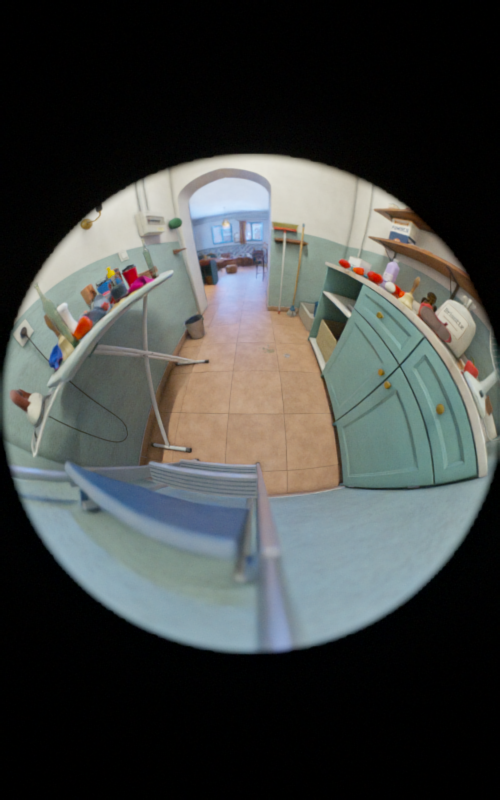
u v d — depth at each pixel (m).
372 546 0.087
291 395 1.071
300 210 0.380
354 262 0.459
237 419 0.990
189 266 1.044
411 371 0.269
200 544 0.069
